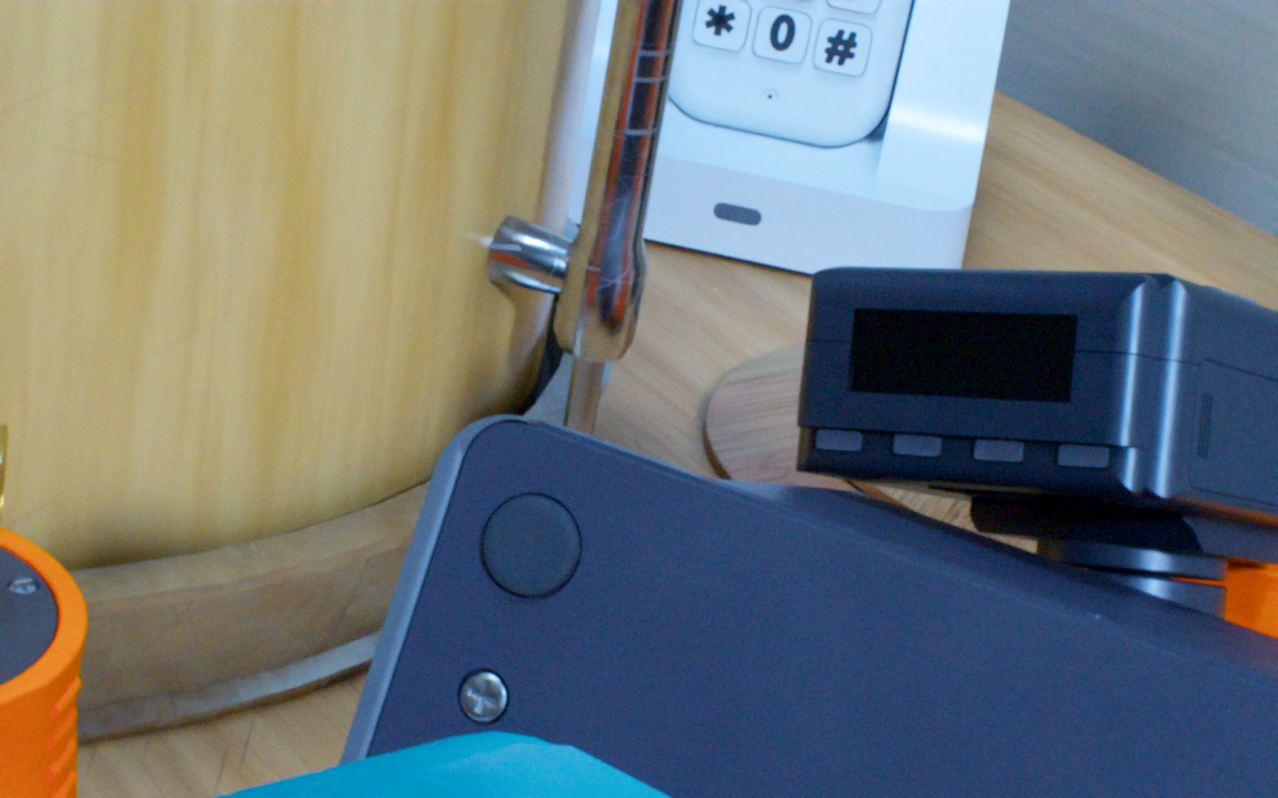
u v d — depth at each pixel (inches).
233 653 17.00
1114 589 13.14
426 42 16.37
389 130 16.42
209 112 15.47
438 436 18.12
